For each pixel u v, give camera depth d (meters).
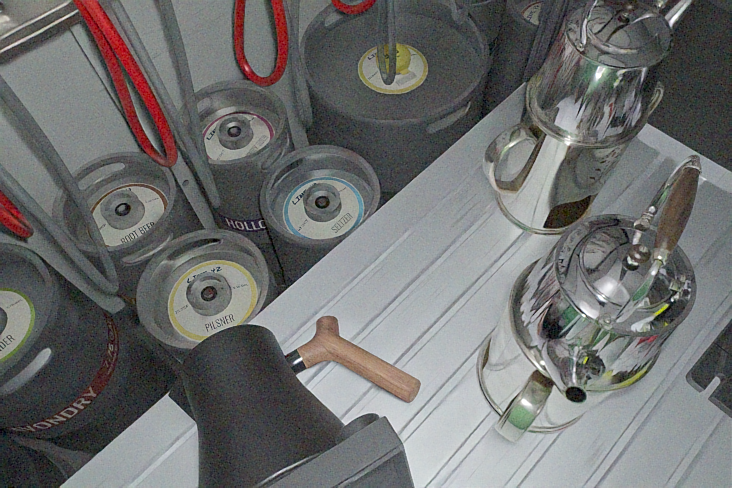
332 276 0.602
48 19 0.557
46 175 0.989
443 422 0.525
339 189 1.012
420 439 0.518
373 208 0.931
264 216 0.932
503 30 1.228
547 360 0.360
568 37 0.440
